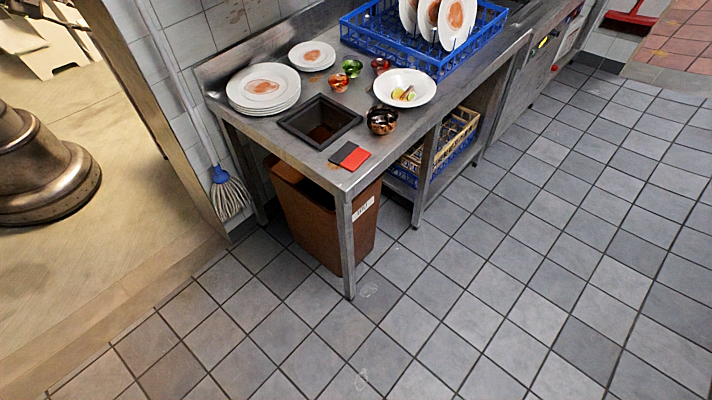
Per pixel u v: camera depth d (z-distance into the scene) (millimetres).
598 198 2210
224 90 1507
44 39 2949
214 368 1688
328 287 1906
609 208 2165
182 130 1483
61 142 2328
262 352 1723
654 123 2584
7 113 1953
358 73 1531
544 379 1628
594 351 1695
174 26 1263
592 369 1651
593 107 2707
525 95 2288
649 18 2598
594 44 2897
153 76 1294
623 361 1674
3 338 1825
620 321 1775
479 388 1610
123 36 1167
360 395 1604
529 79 2162
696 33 3187
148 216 2213
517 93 2121
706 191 2226
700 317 1798
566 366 1658
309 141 1293
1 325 1861
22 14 1460
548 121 2630
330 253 1763
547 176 2324
